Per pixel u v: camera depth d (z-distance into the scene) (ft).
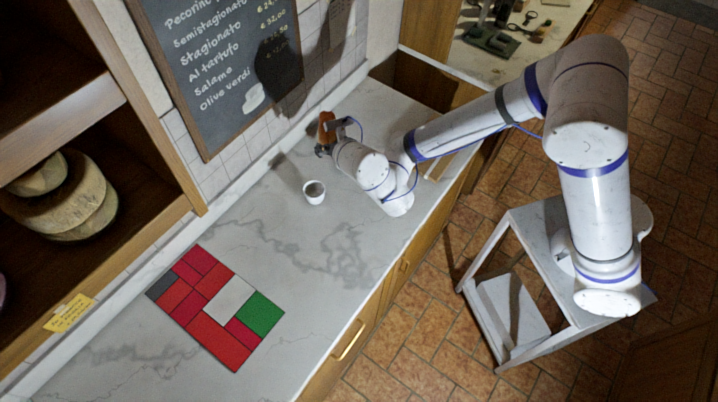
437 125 3.623
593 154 2.416
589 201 2.807
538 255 4.616
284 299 4.169
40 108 1.738
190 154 3.793
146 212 2.724
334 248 4.483
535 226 4.813
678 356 5.191
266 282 4.260
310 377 3.845
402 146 3.964
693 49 11.097
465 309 7.155
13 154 1.725
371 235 4.578
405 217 4.710
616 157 2.388
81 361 3.812
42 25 2.036
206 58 3.296
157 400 3.655
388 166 3.616
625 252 3.234
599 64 2.465
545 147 2.513
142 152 2.686
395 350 6.762
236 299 4.147
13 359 2.294
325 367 4.395
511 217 4.883
